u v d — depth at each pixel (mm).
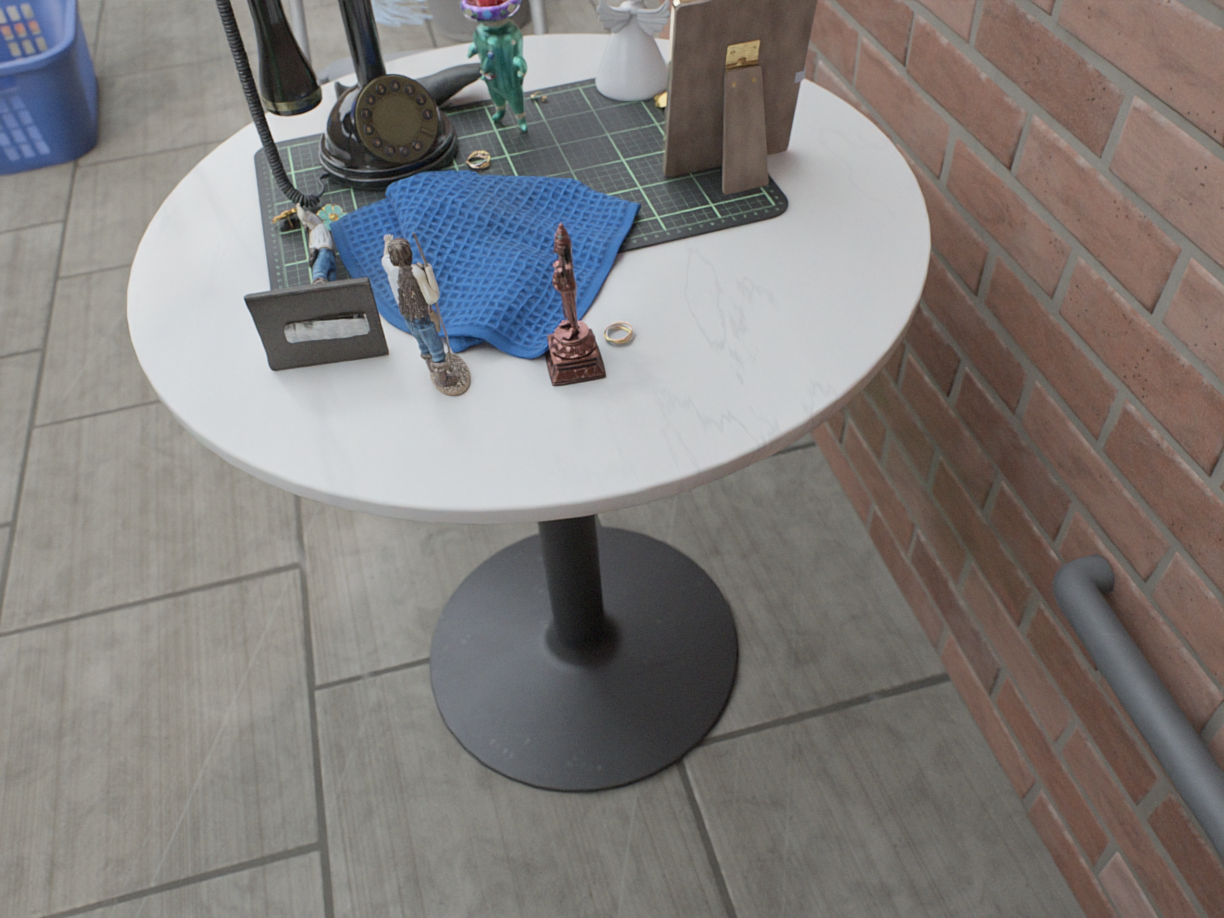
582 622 1344
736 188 909
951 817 1253
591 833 1269
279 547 1611
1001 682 1237
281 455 731
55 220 2292
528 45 1139
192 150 2461
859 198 899
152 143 2500
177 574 1587
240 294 863
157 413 1839
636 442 717
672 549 1547
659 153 964
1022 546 1110
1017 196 977
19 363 1961
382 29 2845
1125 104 809
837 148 956
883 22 1147
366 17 887
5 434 1828
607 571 1518
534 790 1311
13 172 2432
